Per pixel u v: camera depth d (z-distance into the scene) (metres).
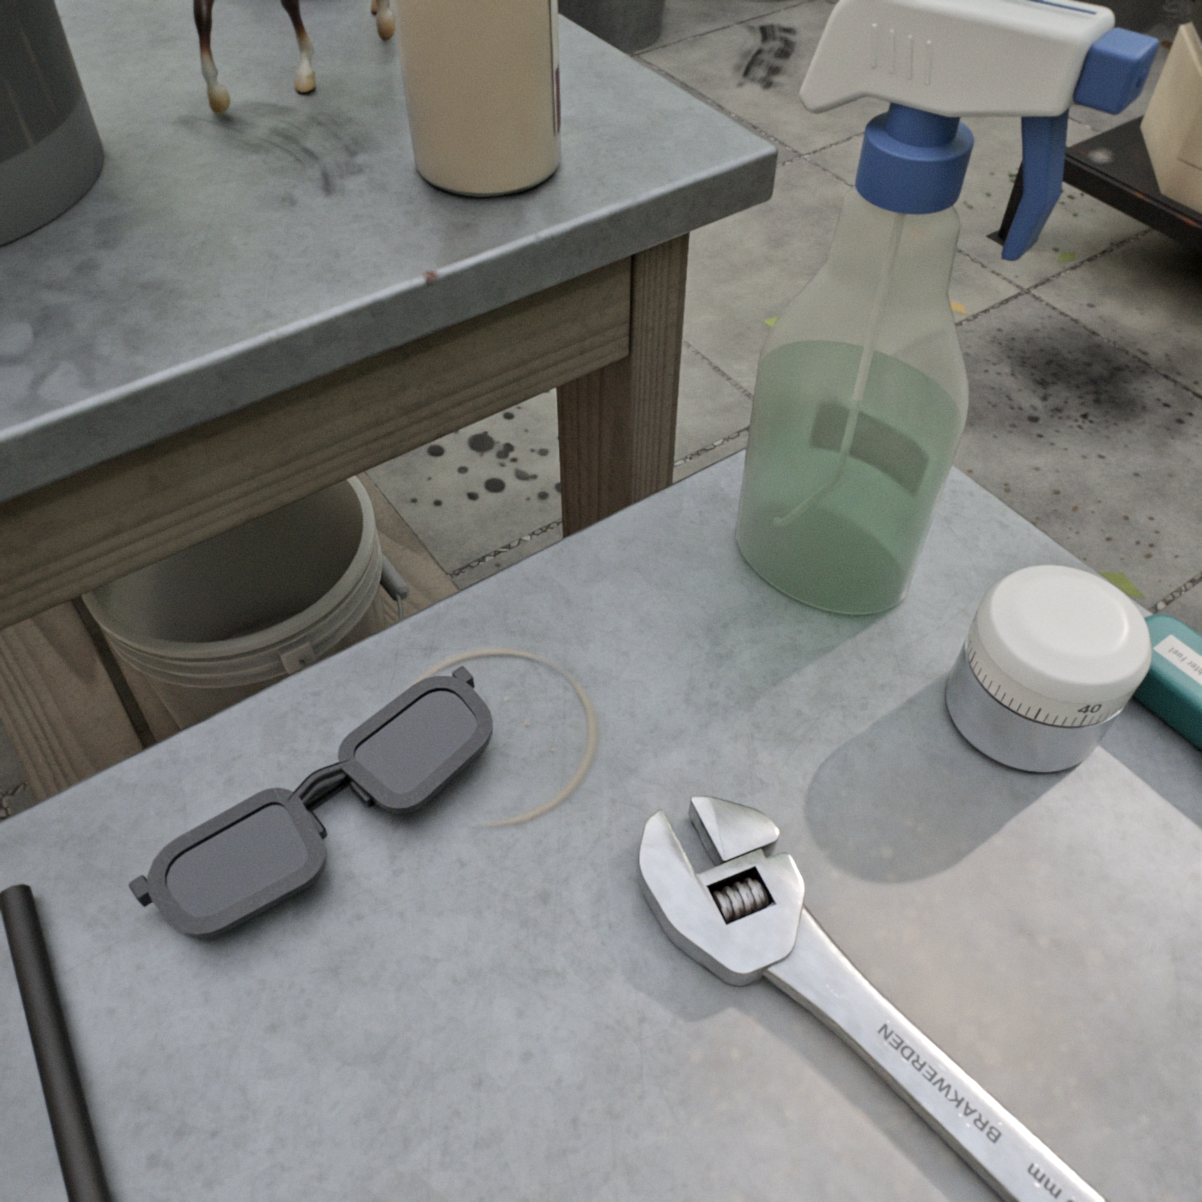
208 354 0.418
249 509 0.517
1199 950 0.365
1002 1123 0.321
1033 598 0.386
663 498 0.507
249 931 0.369
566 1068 0.340
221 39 0.607
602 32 2.514
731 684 0.437
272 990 0.356
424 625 0.457
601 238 0.496
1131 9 2.562
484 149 0.473
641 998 0.354
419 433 0.550
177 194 0.496
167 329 0.428
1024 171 0.309
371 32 0.613
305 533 1.032
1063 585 0.390
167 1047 0.344
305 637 0.842
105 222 0.481
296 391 0.488
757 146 0.526
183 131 0.536
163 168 0.512
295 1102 0.333
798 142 2.282
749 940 0.352
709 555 0.483
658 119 0.544
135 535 0.487
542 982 0.357
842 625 0.457
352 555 1.019
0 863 0.385
